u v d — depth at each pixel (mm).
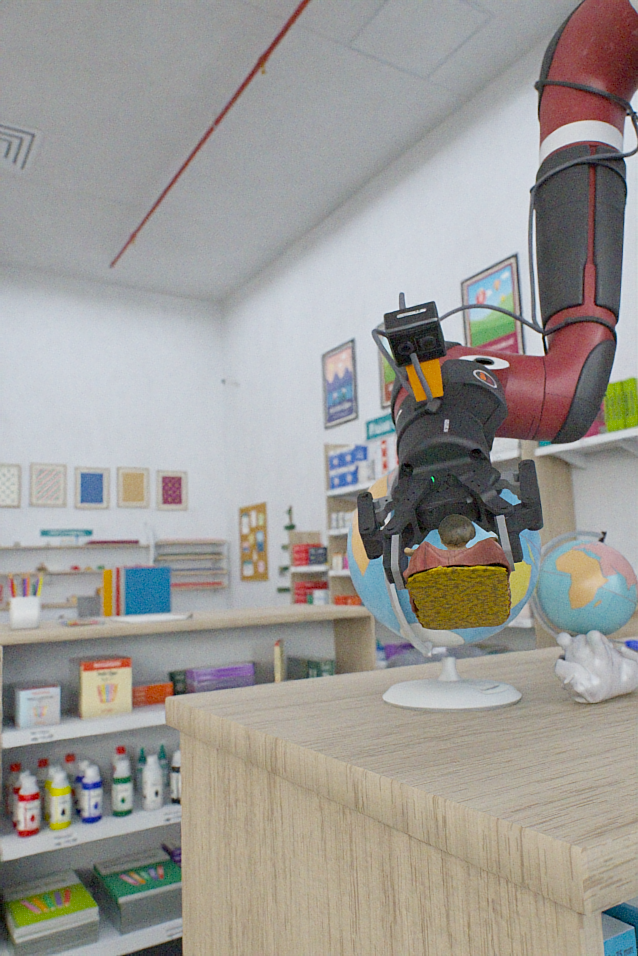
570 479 3983
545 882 351
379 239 5640
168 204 6008
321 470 6254
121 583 4169
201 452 7882
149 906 2007
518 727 591
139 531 7389
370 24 4117
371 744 553
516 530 472
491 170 4616
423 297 5154
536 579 707
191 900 756
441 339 561
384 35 4206
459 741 552
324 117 4941
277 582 6862
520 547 462
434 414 589
